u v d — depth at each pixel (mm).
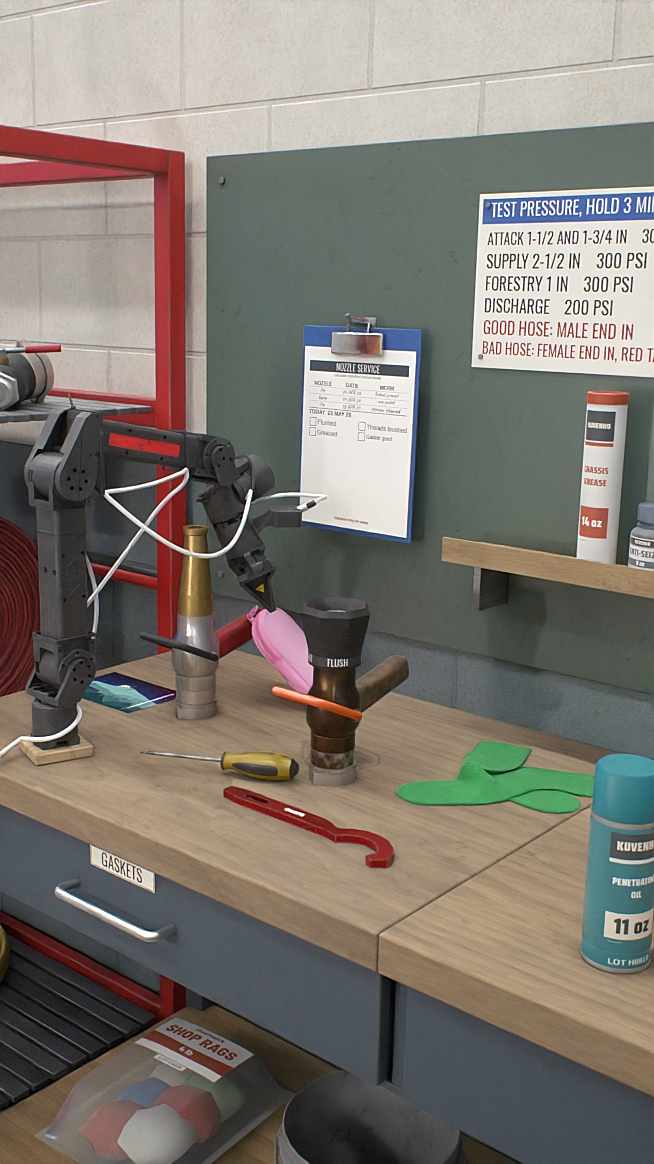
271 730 1823
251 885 1354
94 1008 2477
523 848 1446
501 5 1713
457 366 1822
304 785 1619
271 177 1994
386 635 2016
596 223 1646
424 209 1817
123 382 2329
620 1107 1127
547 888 1349
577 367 1696
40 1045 2359
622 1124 1128
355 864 1395
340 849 1432
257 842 1446
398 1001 1309
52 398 2315
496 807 1563
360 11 1862
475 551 1730
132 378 2311
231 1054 2004
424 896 1324
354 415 1921
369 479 1918
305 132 1963
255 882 1350
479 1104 1233
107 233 2294
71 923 1634
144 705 1919
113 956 2628
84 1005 2487
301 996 1374
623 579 1590
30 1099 2084
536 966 1189
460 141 1761
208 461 1785
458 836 1475
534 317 1727
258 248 2034
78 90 2284
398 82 1838
